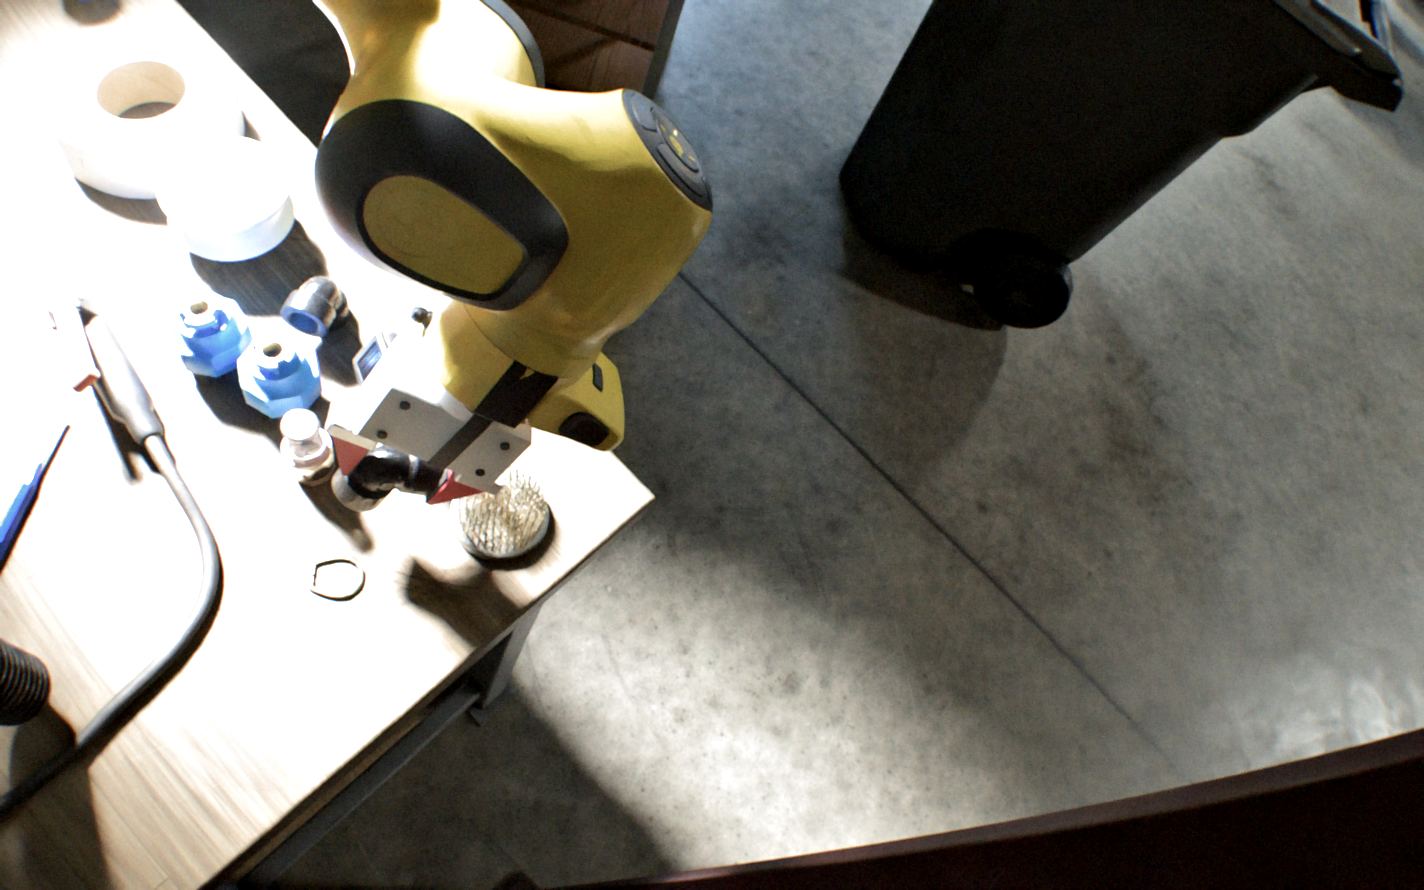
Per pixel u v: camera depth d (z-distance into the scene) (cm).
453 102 33.5
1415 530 245.3
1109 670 186.2
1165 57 146.2
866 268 216.4
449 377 43.9
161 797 49.2
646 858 141.2
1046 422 212.5
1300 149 328.9
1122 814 27.9
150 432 55.9
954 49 171.3
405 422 47.9
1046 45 156.2
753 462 181.2
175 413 59.5
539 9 186.7
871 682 167.6
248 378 57.2
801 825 151.4
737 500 176.0
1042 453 207.6
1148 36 144.9
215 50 67.8
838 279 211.7
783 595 169.9
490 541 61.7
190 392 60.5
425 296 69.9
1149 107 155.3
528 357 42.4
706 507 173.1
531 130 35.0
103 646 51.7
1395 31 459.2
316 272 67.8
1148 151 163.0
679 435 178.5
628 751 148.0
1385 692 211.4
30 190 62.9
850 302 209.6
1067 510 202.2
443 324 43.5
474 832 135.0
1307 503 232.4
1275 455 236.6
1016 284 210.2
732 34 241.5
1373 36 138.1
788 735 157.9
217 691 52.9
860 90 247.9
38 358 57.9
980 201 192.6
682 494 172.8
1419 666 220.2
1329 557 226.0
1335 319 280.0
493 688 126.8
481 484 54.2
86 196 64.3
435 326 44.0
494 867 133.7
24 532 52.8
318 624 56.6
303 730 53.6
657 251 38.8
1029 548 193.8
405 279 37.1
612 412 49.7
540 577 62.7
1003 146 178.5
